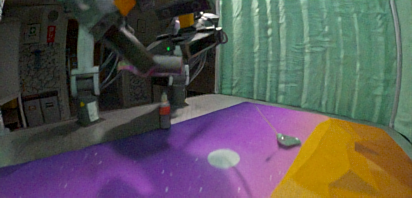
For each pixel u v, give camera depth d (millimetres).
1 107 876
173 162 249
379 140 233
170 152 283
